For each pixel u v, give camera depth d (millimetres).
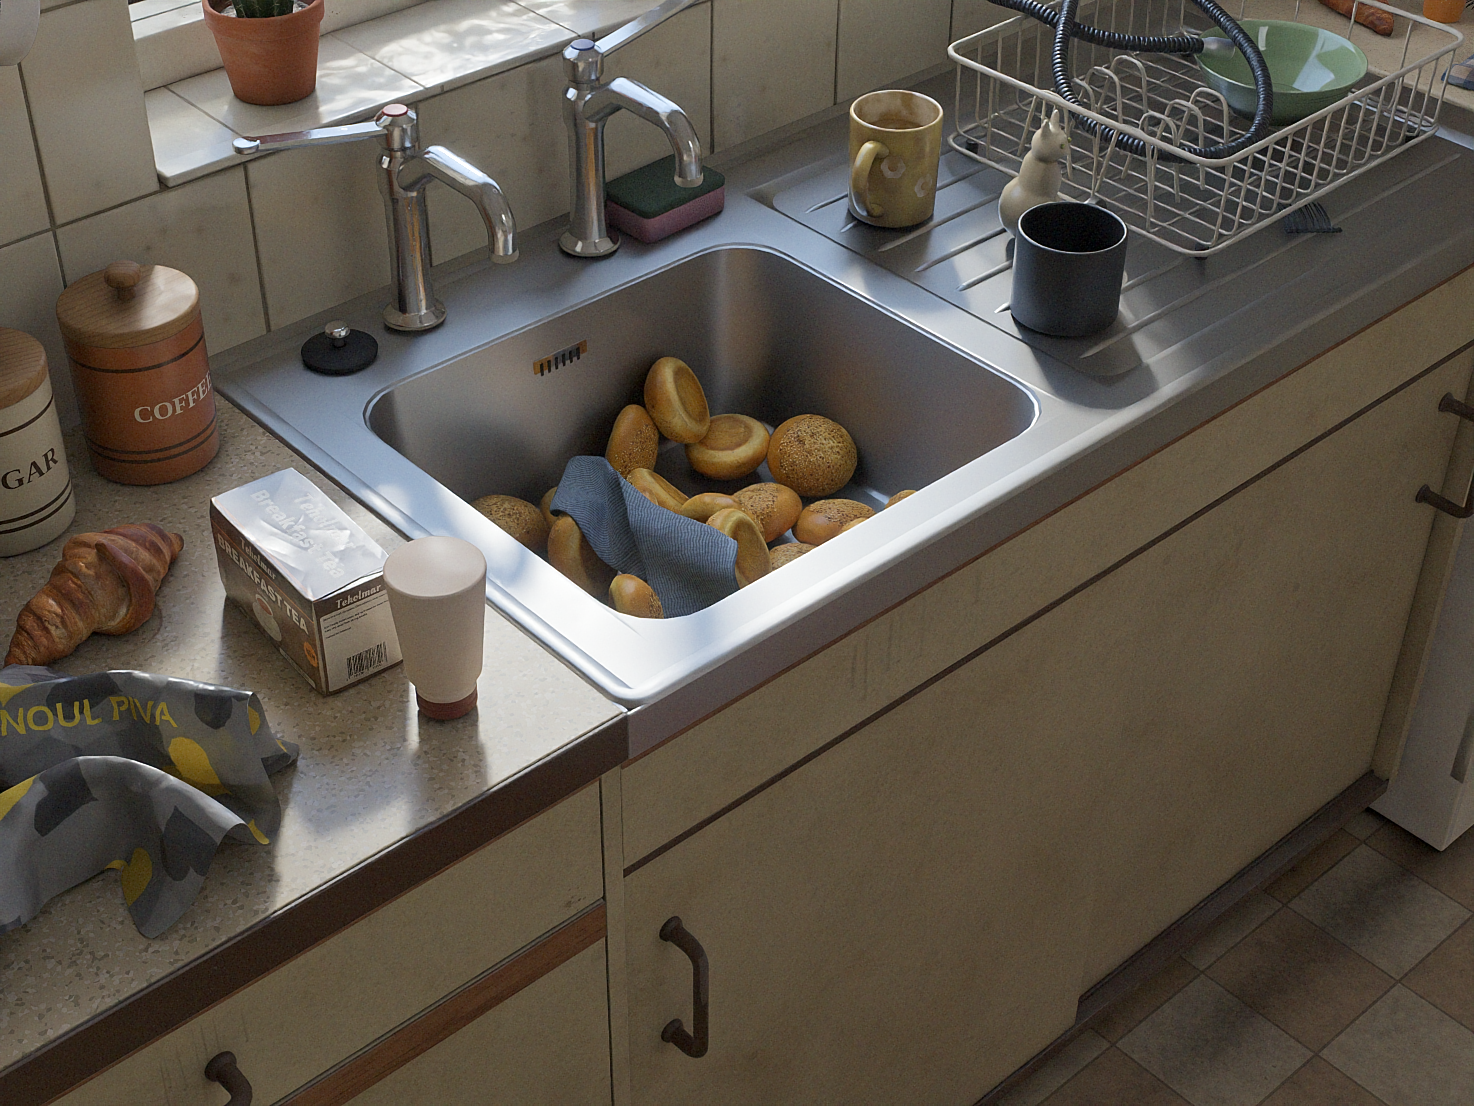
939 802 1734
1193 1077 2238
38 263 1503
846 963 1753
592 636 1390
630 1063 1593
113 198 1520
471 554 1277
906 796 1692
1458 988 2338
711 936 1588
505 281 1753
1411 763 2456
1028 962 1999
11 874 1138
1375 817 2550
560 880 1414
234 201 1592
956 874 1814
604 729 1320
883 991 1822
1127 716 1947
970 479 1534
